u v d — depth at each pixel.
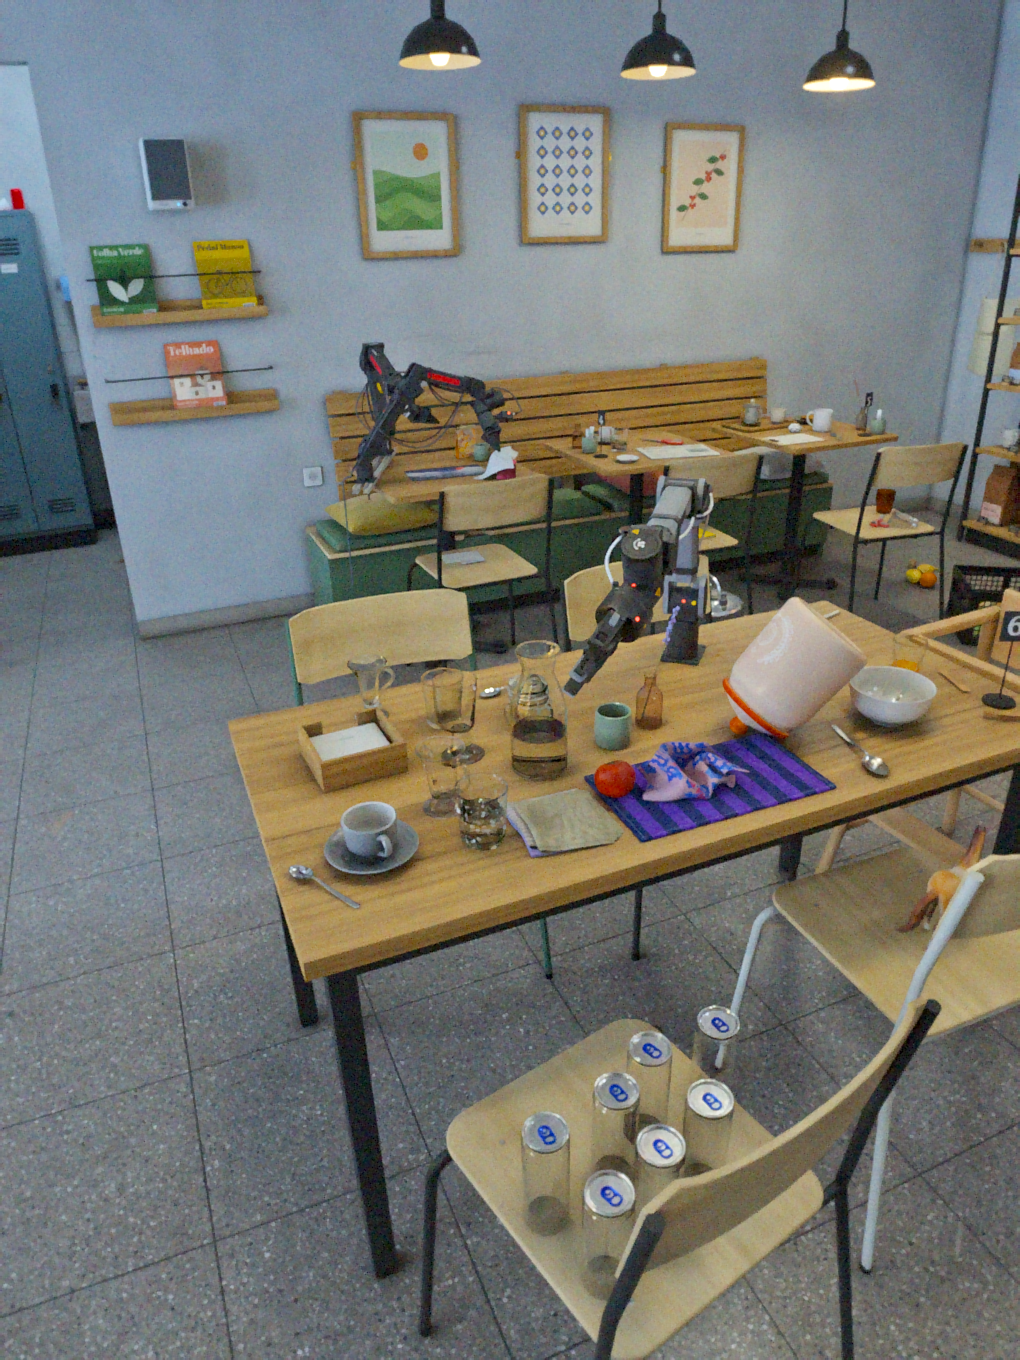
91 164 3.253
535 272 4.057
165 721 3.292
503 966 2.137
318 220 3.628
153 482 3.774
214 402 3.689
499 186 3.850
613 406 4.407
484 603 4.147
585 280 4.162
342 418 3.932
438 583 3.161
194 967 2.154
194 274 3.457
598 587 2.223
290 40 3.341
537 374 4.251
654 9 3.803
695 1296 1.018
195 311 3.507
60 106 3.146
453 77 3.610
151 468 3.749
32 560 5.088
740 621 2.079
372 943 1.152
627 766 1.409
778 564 4.685
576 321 4.223
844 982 2.058
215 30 3.237
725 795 1.428
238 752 1.596
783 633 1.501
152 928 2.282
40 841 2.631
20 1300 1.448
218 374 3.676
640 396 4.448
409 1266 1.499
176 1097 1.817
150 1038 1.958
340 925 1.183
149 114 3.262
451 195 3.769
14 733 3.235
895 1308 1.409
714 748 1.560
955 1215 1.546
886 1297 1.426
